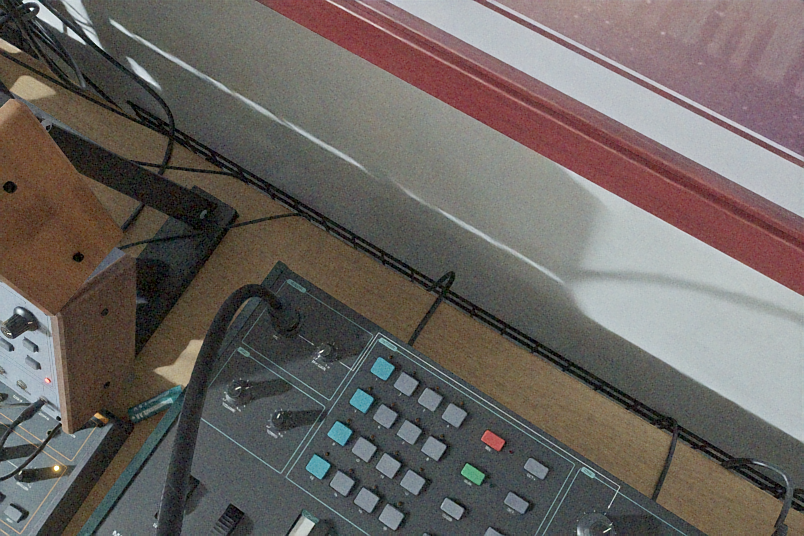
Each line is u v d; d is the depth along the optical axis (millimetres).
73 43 809
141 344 640
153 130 714
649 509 512
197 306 661
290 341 551
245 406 537
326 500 516
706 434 743
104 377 527
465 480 520
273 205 689
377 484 519
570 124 349
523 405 630
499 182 499
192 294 664
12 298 457
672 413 746
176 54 646
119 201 692
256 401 538
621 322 601
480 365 641
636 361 667
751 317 463
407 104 475
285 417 527
